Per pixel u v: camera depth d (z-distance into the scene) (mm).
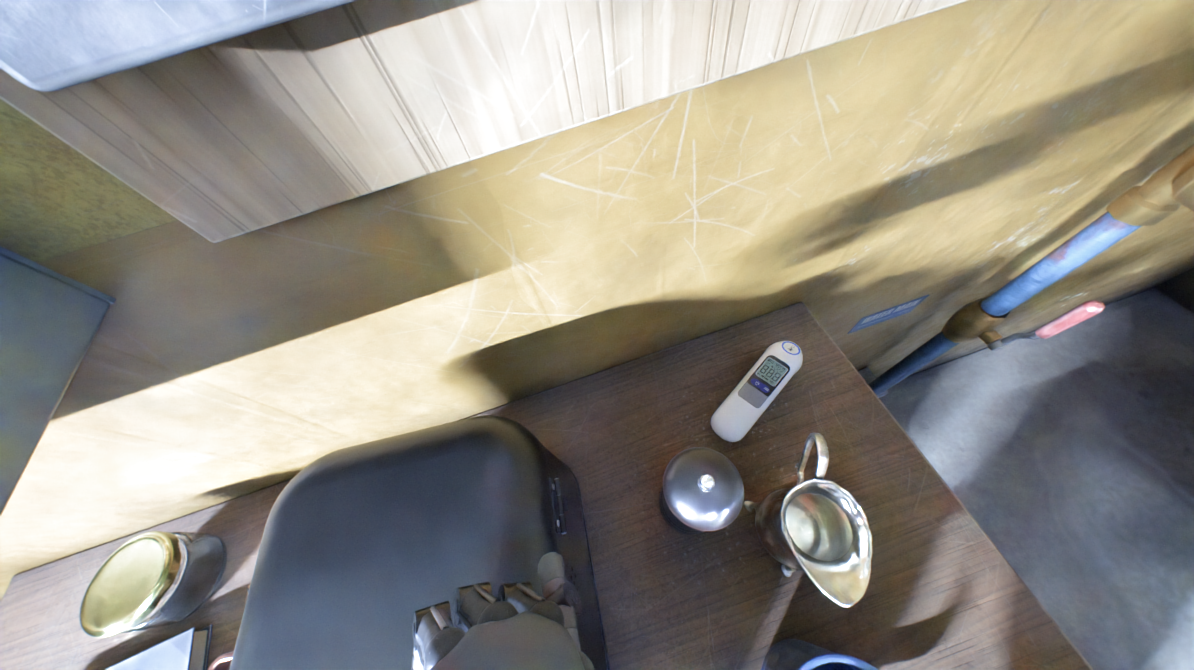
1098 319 1172
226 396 280
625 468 381
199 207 154
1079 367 1108
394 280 237
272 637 196
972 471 1013
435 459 233
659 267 310
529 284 279
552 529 229
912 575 306
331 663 186
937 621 289
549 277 279
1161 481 944
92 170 146
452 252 232
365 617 194
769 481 356
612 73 160
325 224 193
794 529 325
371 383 323
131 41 86
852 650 288
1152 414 1021
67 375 164
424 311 268
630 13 144
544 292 292
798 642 281
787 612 305
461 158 170
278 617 200
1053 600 861
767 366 375
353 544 214
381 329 270
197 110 129
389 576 203
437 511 217
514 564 200
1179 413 1013
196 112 130
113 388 240
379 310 254
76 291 177
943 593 297
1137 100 320
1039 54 244
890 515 329
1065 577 878
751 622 305
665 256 300
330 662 187
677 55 162
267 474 405
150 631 367
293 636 195
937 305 641
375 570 205
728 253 324
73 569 410
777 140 237
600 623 314
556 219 236
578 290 303
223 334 231
